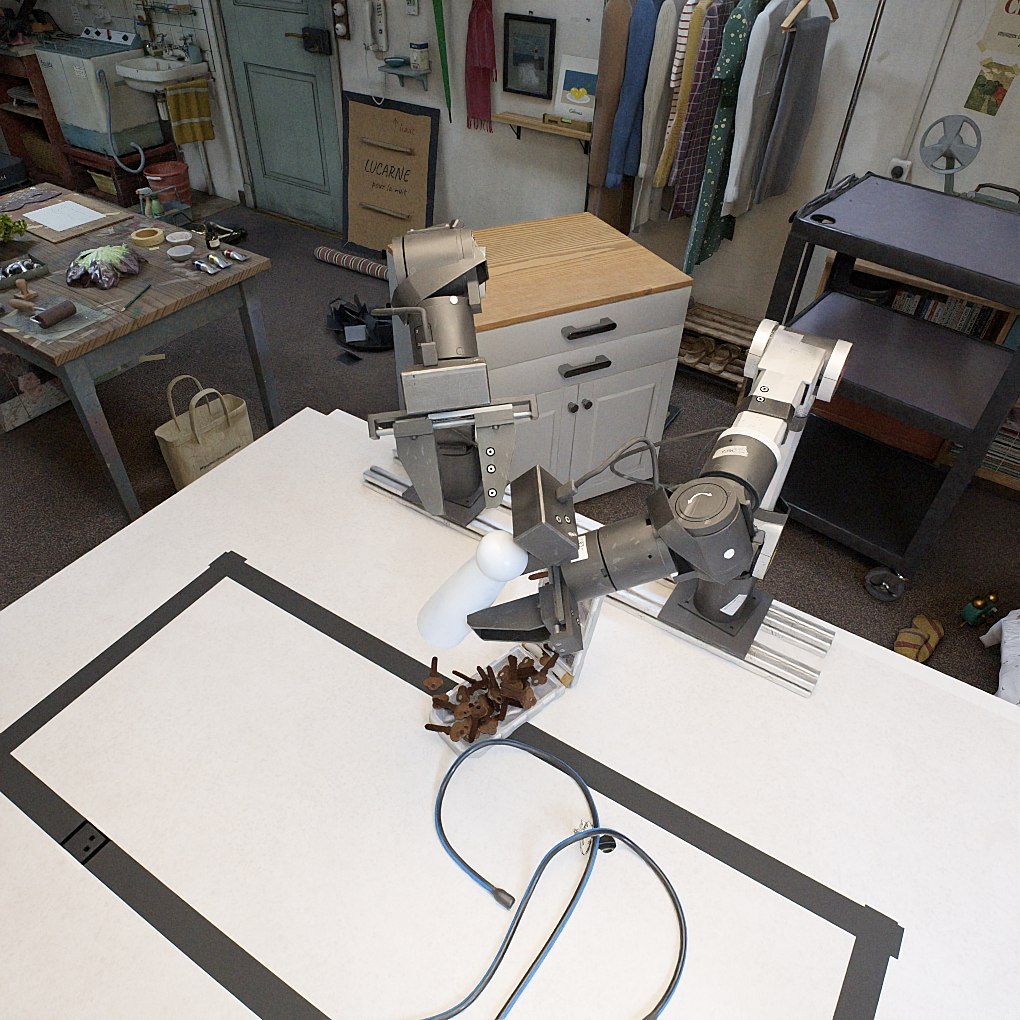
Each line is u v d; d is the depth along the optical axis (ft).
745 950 2.406
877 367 6.820
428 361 1.850
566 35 9.797
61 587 3.498
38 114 15.051
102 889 2.481
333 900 2.490
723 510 1.892
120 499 7.419
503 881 2.557
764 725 3.055
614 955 2.387
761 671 3.217
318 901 2.485
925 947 2.417
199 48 13.446
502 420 2.079
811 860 2.636
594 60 9.772
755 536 2.003
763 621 3.417
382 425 9.596
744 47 7.581
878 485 7.975
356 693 3.116
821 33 7.604
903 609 7.482
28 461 8.842
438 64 11.099
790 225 9.580
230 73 13.517
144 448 9.096
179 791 2.760
